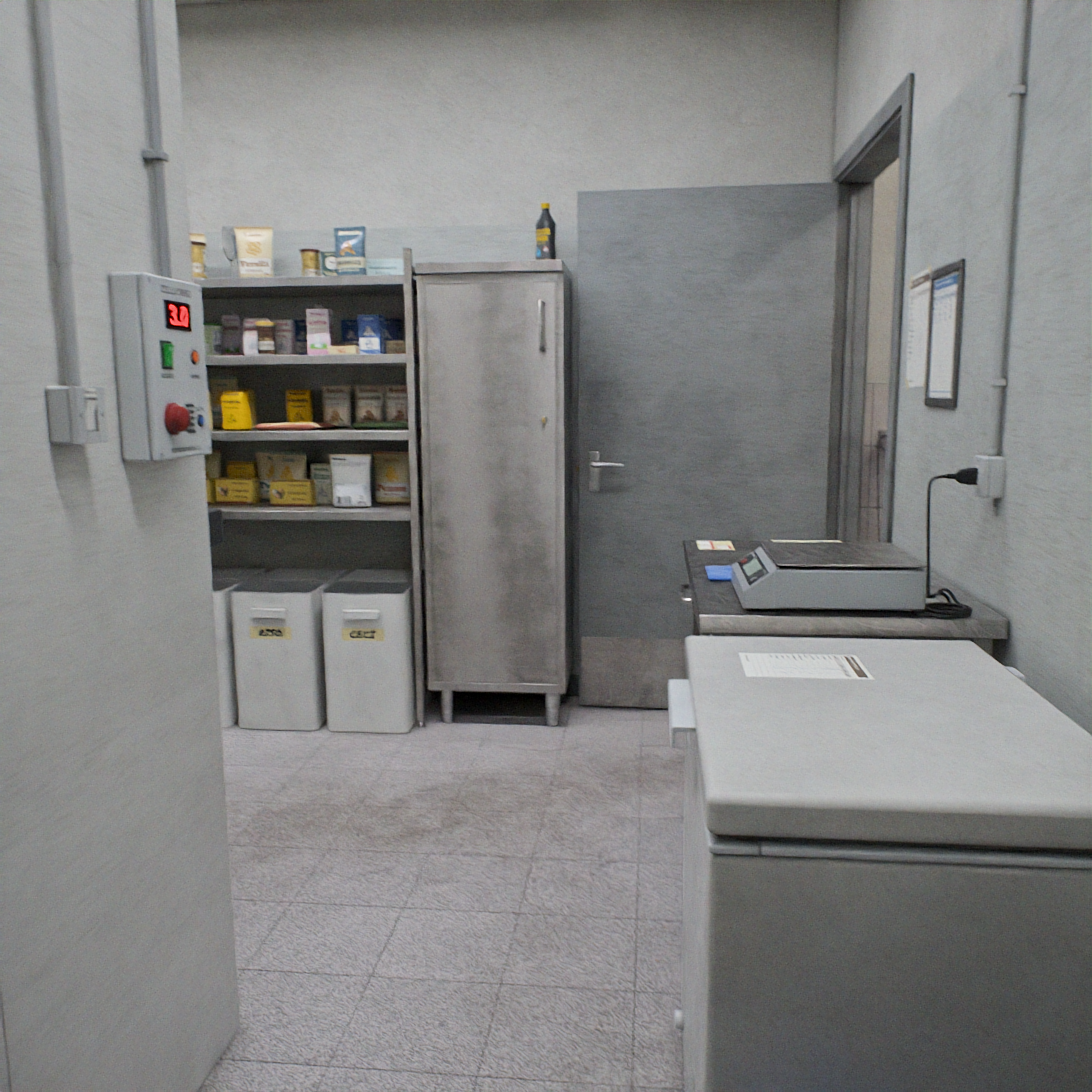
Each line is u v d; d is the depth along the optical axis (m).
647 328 3.852
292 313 4.148
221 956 1.976
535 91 3.904
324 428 3.934
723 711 1.470
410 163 3.999
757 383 3.827
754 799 1.168
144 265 1.653
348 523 4.269
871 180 3.663
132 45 1.609
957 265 2.227
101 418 1.446
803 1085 1.217
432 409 3.716
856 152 3.324
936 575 2.359
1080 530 1.603
